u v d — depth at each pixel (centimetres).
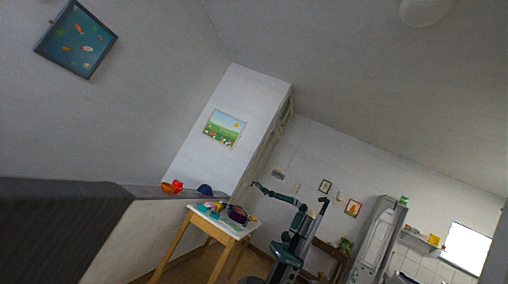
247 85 325.9
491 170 266.0
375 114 274.5
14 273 80.2
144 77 215.3
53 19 140.7
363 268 317.5
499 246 122.9
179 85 263.4
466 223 319.3
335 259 340.3
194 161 312.0
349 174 367.7
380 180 355.7
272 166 398.2
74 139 182.5
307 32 199.8
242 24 237.7
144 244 151.0
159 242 168.9
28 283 86.6
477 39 136.2
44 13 136.2
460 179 329.7
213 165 304.4
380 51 178.7
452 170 314.6
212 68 306.7
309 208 344.5
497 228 128.8
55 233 86.5
